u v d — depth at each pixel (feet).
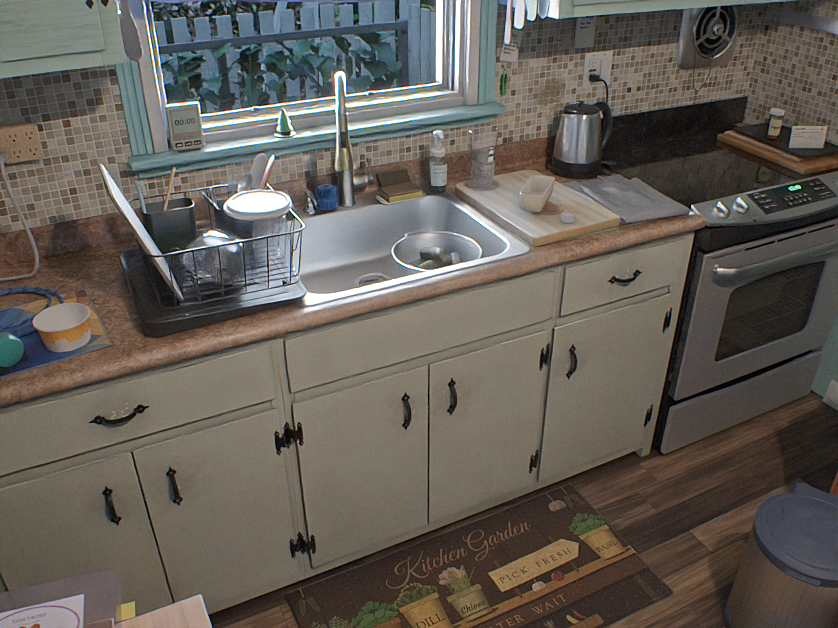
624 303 7.173
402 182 7.532
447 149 7.803
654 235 6.781
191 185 6.748
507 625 6.629
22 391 4.752
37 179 6.118
